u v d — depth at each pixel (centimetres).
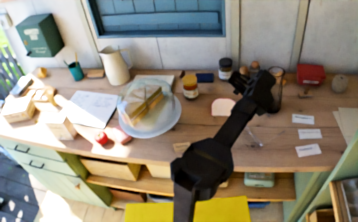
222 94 113.2
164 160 85.1
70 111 103.2
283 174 121.4
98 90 116.7
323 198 90.5
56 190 135.1
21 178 159.5
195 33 116.3
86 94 112.8
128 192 135.7
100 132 89.5
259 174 115.0
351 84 115.8
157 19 114.4
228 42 116.7
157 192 114.4
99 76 123.6
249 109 55.5
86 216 142.2
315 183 93.9
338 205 71.9
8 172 162.0
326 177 90.3
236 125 52.6
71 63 121.4
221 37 115.3
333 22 105.2
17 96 113.0
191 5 110.4
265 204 131.6
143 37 118.1
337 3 99.1
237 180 119.9
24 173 163.8
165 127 87.0
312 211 100.9
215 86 117.6
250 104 56.6
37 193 151.1
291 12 104.2
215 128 97.0
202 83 119.5
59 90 117.0
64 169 107.2
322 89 113.6
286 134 93.4
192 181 41.8
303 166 81.4
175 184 41.0
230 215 72.6
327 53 116.2
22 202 142.6
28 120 98.9
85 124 97.3
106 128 96.9
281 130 95.1
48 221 134.5
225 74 116.6
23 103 98.7
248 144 90.4
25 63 135.1
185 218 43.0
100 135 88.4
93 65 131.8
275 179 119.3
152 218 71.3
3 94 204.8
